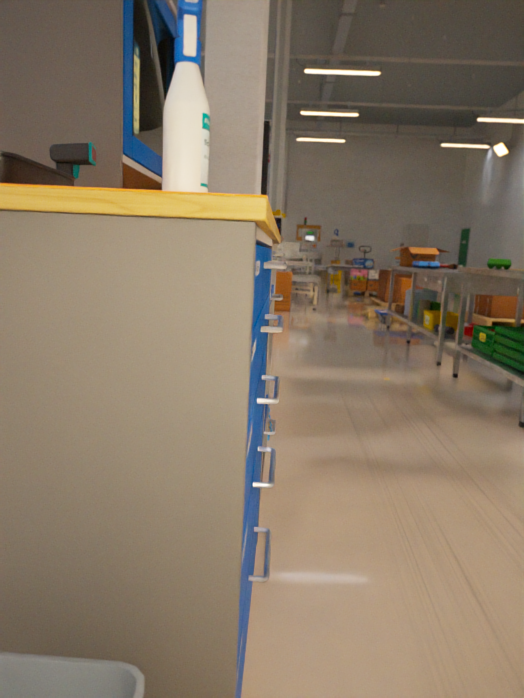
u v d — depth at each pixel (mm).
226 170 2348
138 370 638
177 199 597
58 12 1302
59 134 1351
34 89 1335
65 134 1350
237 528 667
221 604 686
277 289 8164
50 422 655
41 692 604
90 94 1331
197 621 692
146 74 1971
